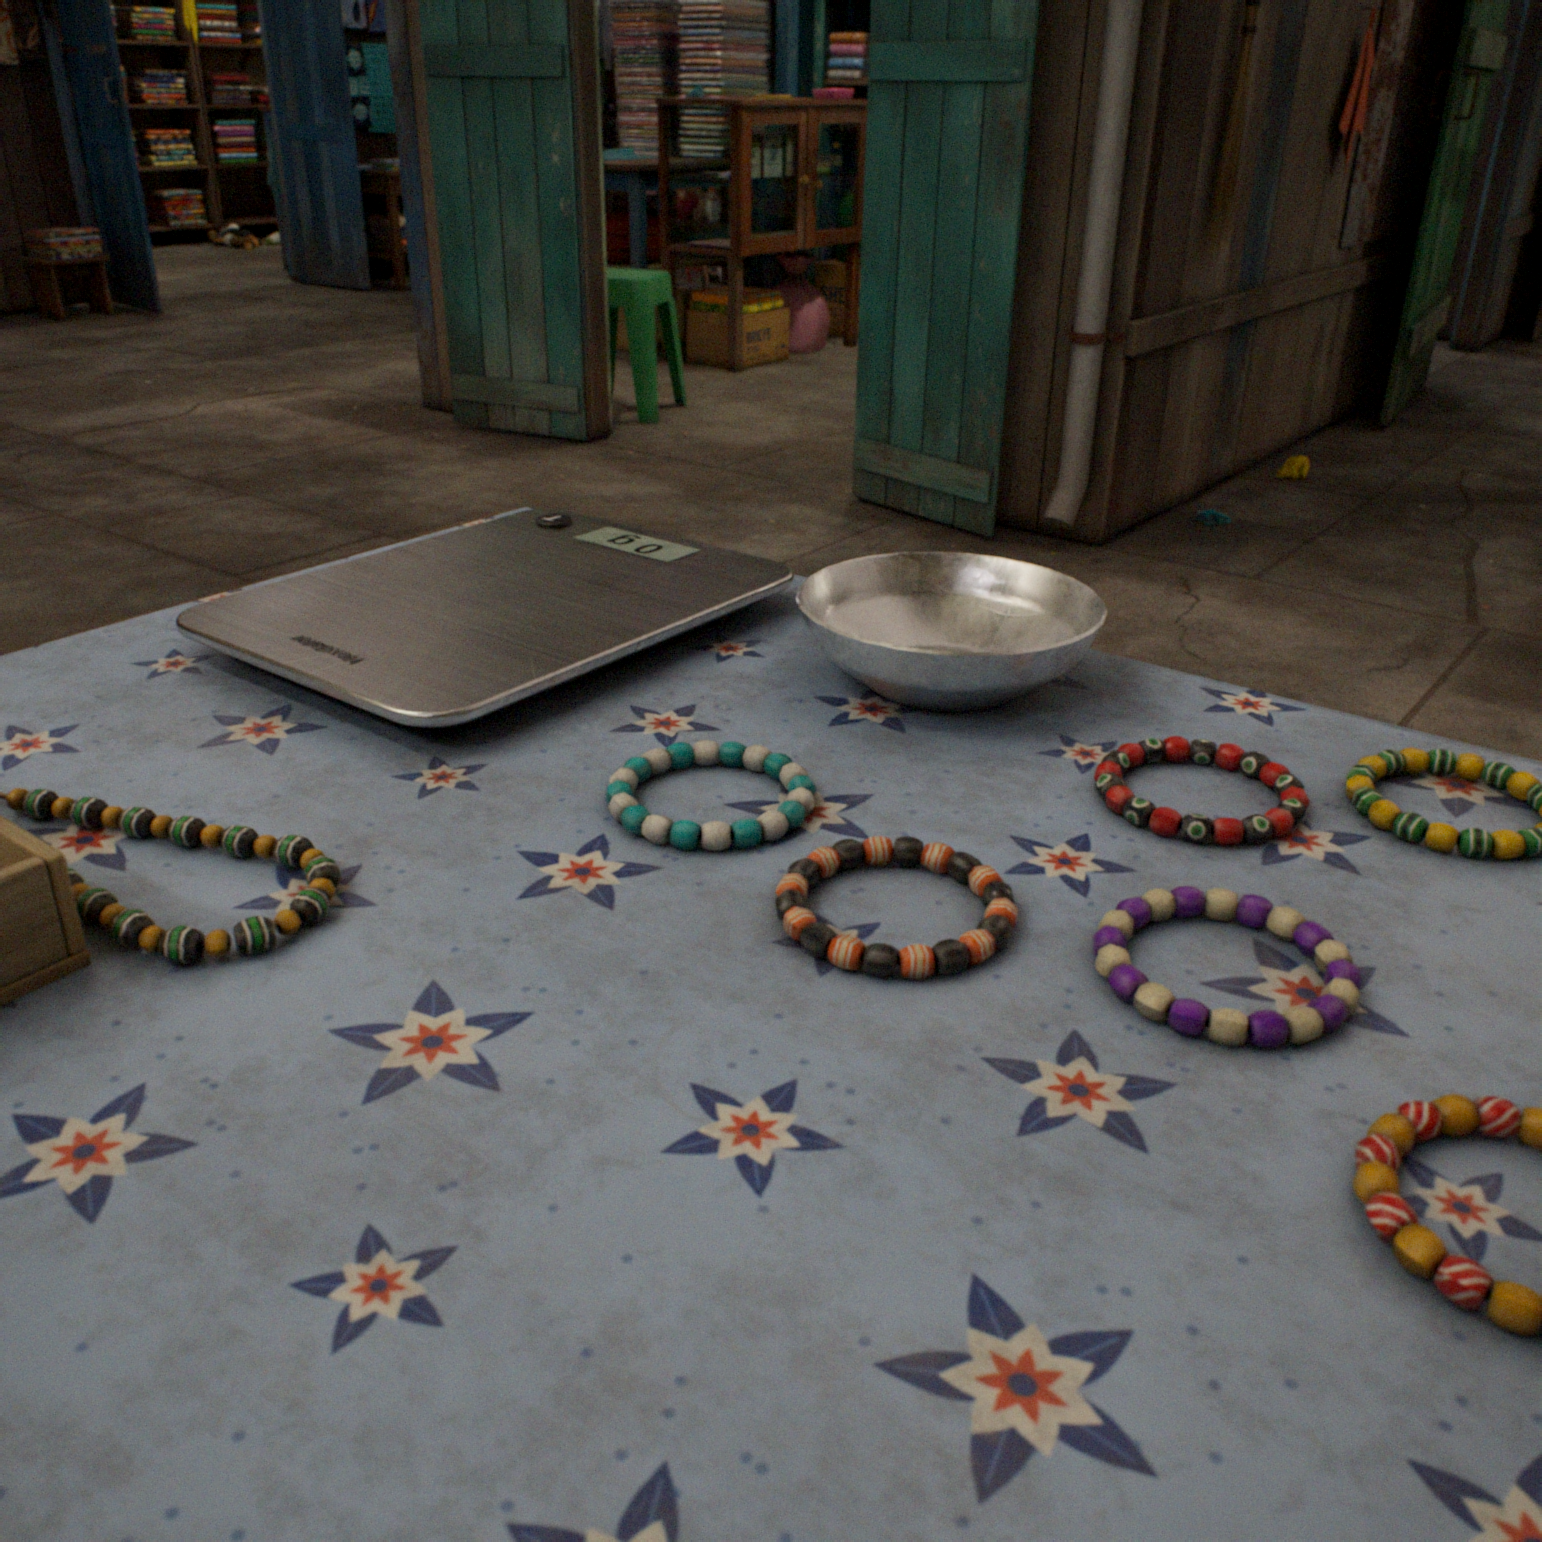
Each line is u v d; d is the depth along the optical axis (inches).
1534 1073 13.30
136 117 356.18
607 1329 10.44
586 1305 10.64
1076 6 116.85
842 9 232.64
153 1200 11.59
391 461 159.37
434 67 156.36
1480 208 227.34
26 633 108.78
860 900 15.99
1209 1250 11.22
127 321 248.54
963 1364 10.19
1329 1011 13.64
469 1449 9.51
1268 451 164.64
